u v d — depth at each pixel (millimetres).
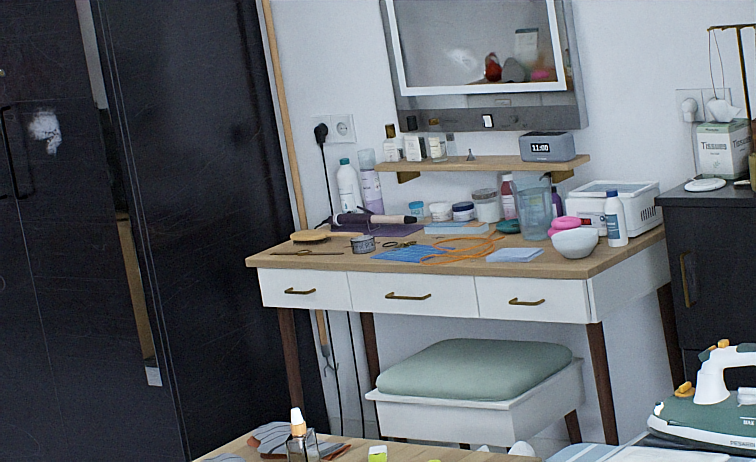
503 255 4711
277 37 5542
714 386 2849
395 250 4985
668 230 4364
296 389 5286
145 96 5210
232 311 5483
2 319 5701
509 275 4643
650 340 5004
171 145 5289
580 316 4557
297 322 5695
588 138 4958
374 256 4962
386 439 5603
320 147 5508
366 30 5327
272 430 3256
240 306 5508
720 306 4330
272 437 3215
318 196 5607
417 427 4899
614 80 4860
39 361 5642
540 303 4596
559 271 4545
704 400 2851
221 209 5443
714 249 4300
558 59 4904
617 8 4796
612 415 4635
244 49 5505
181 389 5330
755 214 4208
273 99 5617
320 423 5780
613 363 5100
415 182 5363
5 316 5688
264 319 5586
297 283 5115
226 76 5450
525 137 4972
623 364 5080
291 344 5256
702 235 4310
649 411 5067
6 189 5525
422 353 5037
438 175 5305
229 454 3200
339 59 5417
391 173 5409
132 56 5171
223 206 5449
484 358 4912
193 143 5354
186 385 5345
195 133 5359
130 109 5169
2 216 5570
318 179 5589
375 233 5226
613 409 4637
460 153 5236
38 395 5690
